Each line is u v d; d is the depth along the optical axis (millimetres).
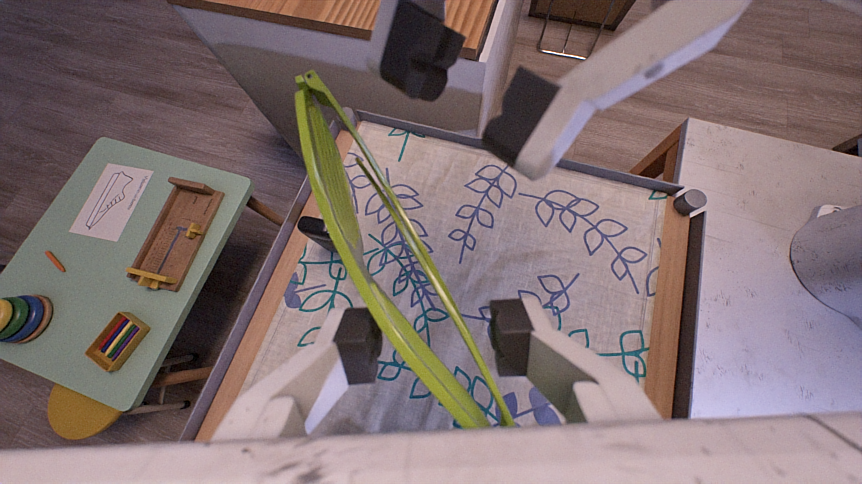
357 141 101
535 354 81
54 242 788
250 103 1469
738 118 1298
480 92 563
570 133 63
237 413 64
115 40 1648
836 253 397
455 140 408
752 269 441
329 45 562
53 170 1418
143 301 728
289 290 365
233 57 674
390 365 334
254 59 660
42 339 714
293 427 64
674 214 368
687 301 332
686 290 338
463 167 401
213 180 816
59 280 756
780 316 421
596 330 333
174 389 1103
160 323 710
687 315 326
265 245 1248
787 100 1310
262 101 810
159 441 1056
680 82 1368
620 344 327
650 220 366
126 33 1659
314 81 106
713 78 1364
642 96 1357
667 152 555
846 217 409
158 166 839
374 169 99
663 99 1347
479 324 342
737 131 507
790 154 490
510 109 61
